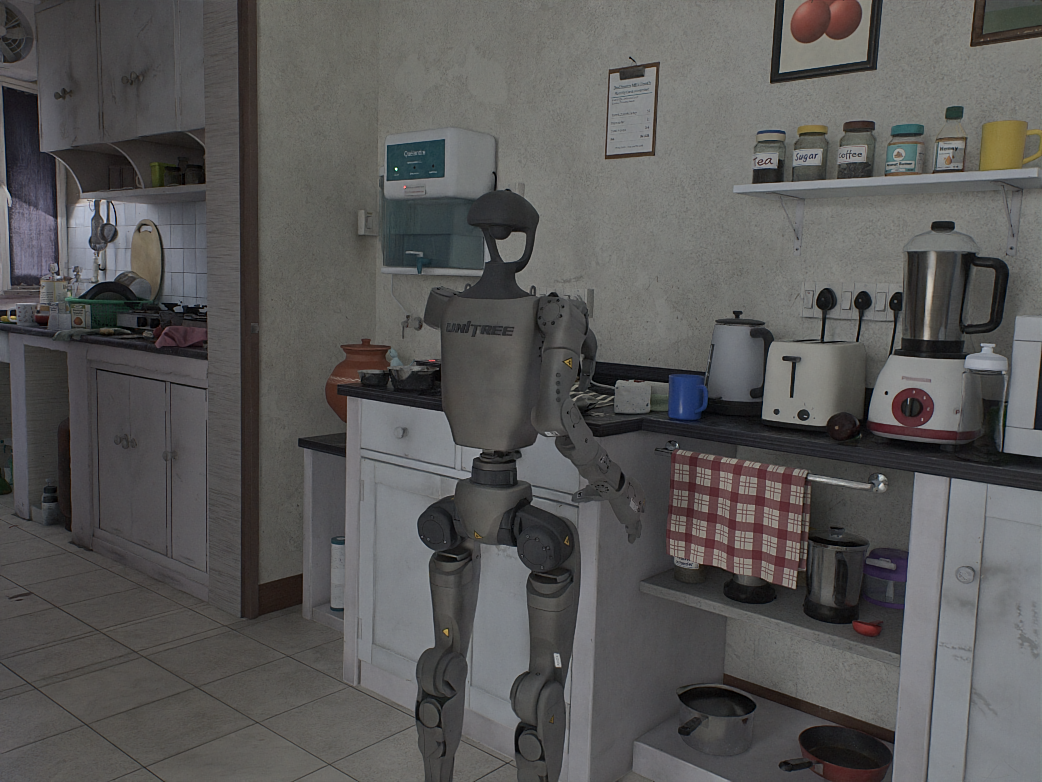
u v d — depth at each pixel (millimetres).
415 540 2426
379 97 3301
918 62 2101
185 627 3027
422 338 3239
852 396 1995
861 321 2173
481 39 2963
